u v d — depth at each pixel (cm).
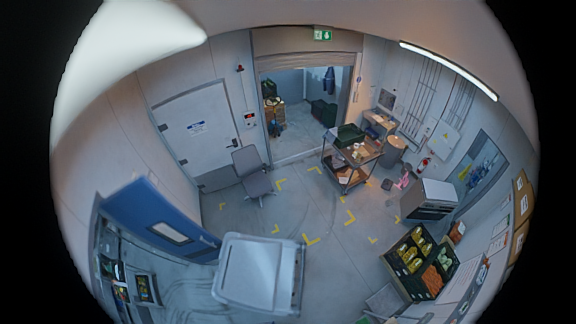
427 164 266.8
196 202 257.5
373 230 236.6
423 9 12.9
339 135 285.1
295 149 390.2
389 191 291.8
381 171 331.7
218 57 159.8
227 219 260.0
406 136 304.4
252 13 49.5
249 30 151.8
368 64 266.3
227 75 183.0
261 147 298.6
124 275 69.2
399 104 291.6
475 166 267.7
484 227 91.3
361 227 243.7
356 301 150.4
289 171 341.2
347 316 132.9
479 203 132.7
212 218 259.1
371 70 280.4
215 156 249.7
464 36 11.0
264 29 144.6
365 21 62.9
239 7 33.1
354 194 293.9
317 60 216.1
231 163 276.6
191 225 105.9
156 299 107.8
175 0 10.5
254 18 67.8
